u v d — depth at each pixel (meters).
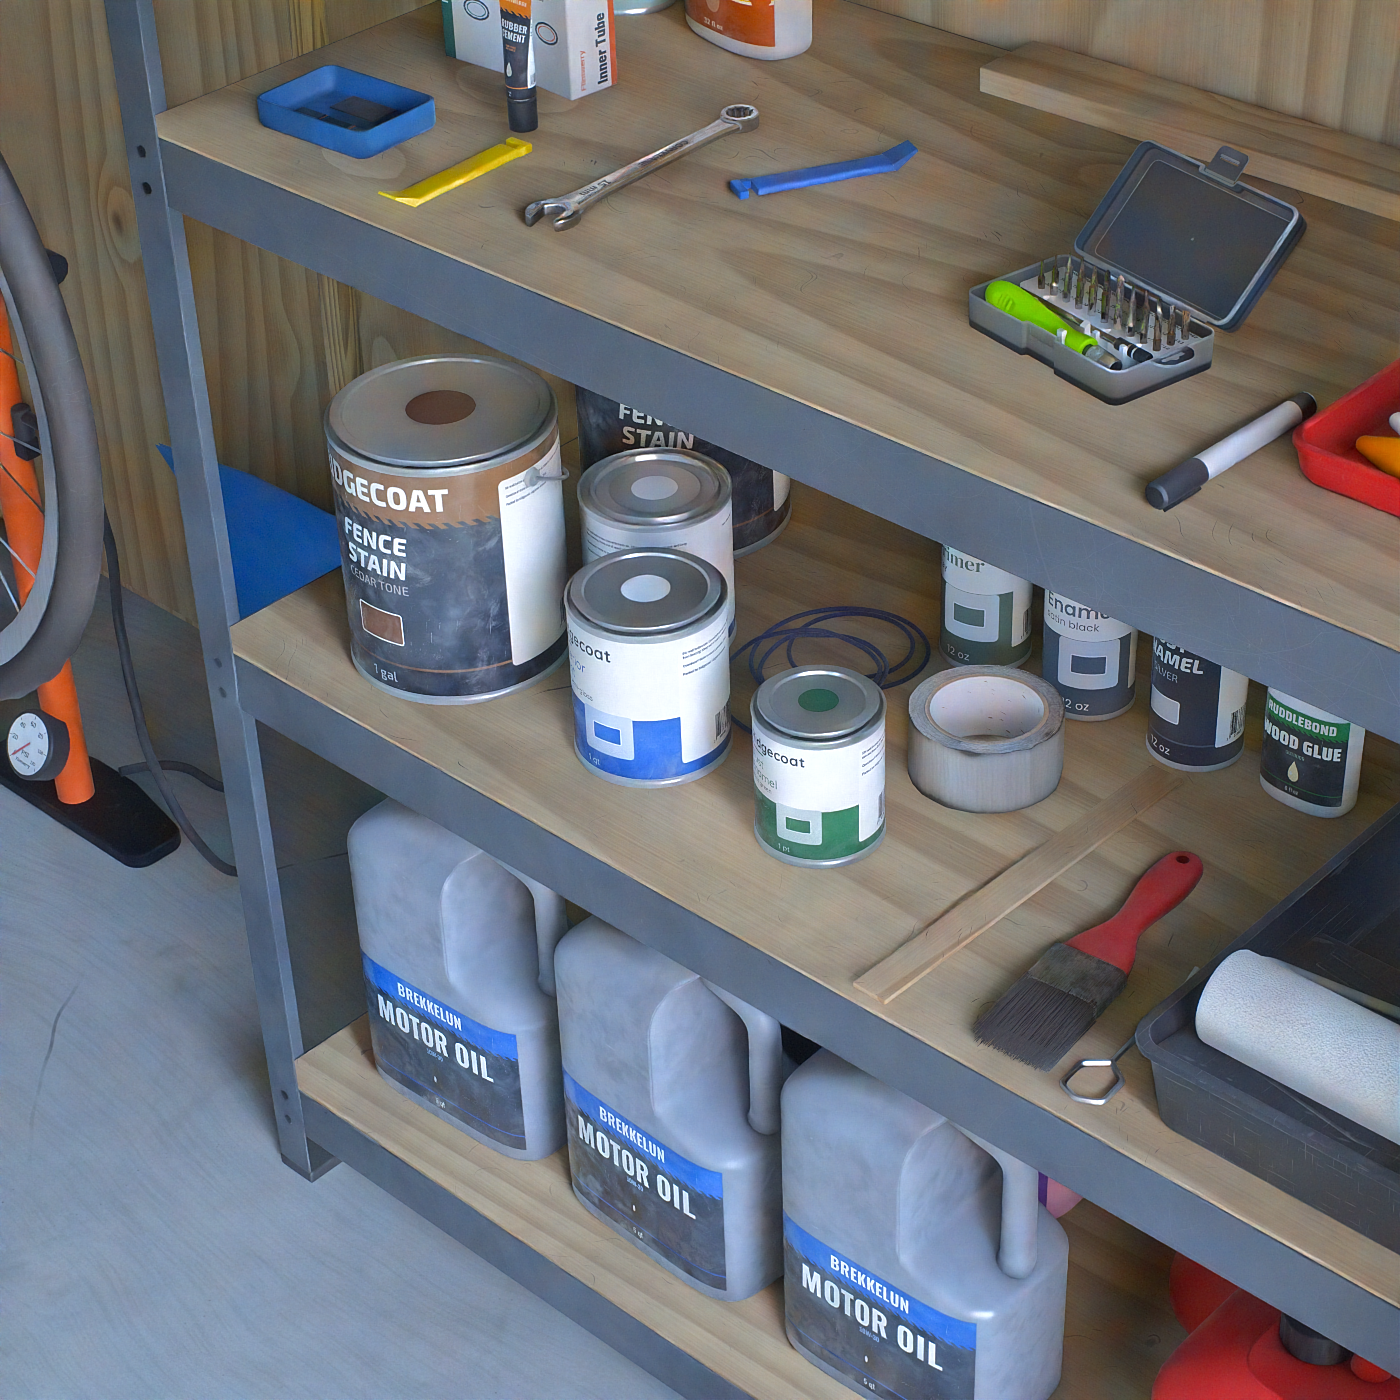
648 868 1.895
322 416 2.747
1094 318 1.606
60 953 2.665
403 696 2.060
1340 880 1.776
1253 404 1.555
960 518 1.526
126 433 3.014
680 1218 2.125
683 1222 2.124
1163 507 1.466
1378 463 1.473
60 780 2.812
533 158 1.840
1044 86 1.865
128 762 2.905
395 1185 2.312
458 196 1.798
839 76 1.930
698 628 1.908
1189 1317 2.104
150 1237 2.365
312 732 2.087
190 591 3.066
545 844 1.940
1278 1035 1.607
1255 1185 1.641
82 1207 2.395
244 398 2.827
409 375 2.050
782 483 2.208
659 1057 2.062
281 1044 2.336
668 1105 2.088
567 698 2.056
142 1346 2.268
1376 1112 1.574
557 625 2.071
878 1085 1.940
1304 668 1.406
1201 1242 1.651
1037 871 1.873
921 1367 1.998
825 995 1.797
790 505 2.250
